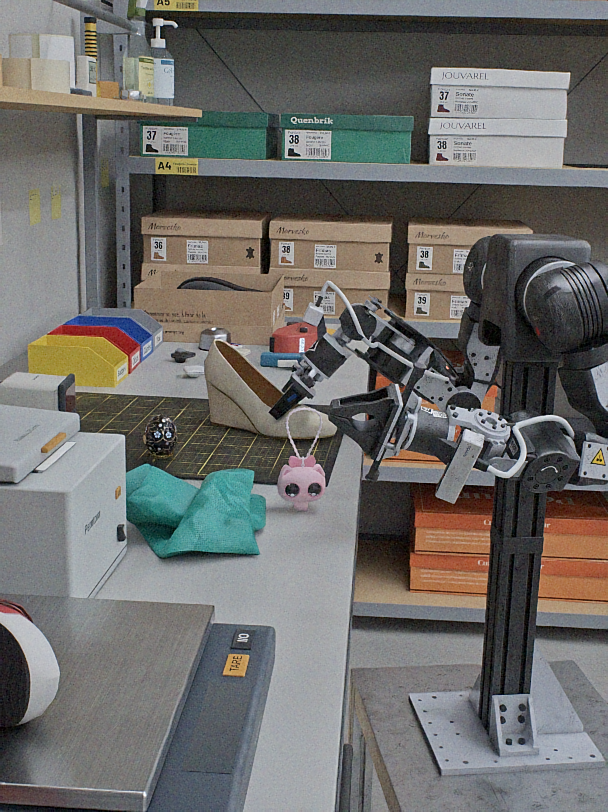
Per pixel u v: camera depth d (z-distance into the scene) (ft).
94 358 6.687
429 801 5.002
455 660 9.656
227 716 2.721
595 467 4.519
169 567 4.003
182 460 5.237
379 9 8.790
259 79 10.545
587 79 10.326
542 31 10.191
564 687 6.069
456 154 9.135
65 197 8.619
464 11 8.746
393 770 5.237
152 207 10.783
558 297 4.405
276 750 2.842
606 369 4.534
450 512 10.028
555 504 10.327
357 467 5.252
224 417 5.810
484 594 10.192
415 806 4.962
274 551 4.181
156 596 3.753
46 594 3.443
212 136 9.273
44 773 2.364
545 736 5.507
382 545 11.404
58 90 5.183
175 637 3.009
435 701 5.819
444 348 11.036
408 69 10.423
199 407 6.236
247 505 4.282
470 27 10.229
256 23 10.361
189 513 4.107
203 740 2.612
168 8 8.904
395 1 8.767
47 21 7.981
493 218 10.695
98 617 3.118
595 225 10.640
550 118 9.010
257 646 3.097
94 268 8.985
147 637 3.004
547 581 10.105
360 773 6.275
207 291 8.088
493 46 10.318
